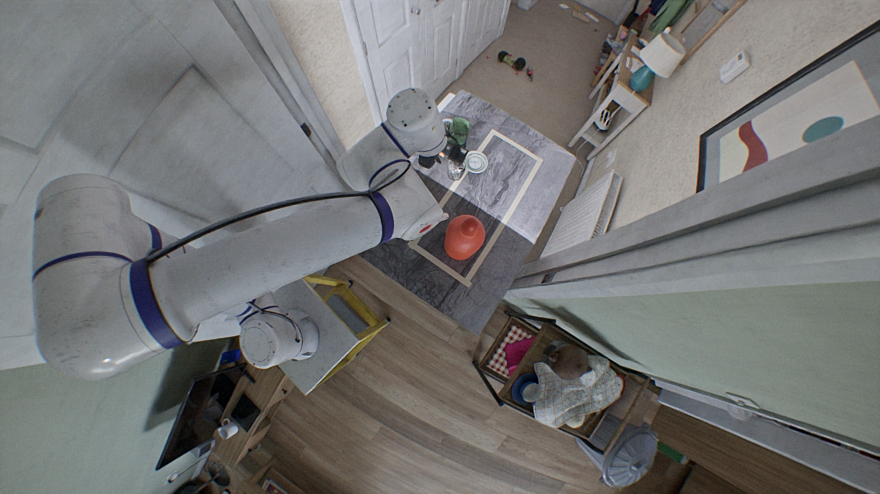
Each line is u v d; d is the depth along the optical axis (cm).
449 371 164.2
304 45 70.8
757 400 36.5
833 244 8.4
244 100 53.0
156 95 31.5
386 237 46.6
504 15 196.2
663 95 98.7
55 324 11.6
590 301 65.2
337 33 78.9
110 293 16.3
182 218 54.3
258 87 54.2
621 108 167.3
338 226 38.7
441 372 164.1
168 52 28.6
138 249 25.3
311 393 160.1
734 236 18.0
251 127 61.7
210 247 27.5
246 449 116.2
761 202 14.8
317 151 96.6
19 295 19.6
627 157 121.9
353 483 144.0
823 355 14.4
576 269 60.9
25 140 15.4
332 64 89.3
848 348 11.2
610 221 111.5
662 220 34.2
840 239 7.9
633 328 59.8
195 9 27.5
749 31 42.0
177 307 22.0
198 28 30.5
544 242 181.1
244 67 46.3
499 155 101.1
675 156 73.4
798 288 13.4
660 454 139.0
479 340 168.2
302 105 77.5
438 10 118.6
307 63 78.1
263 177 78.5
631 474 93.6
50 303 11.8
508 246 93.7
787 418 30.5
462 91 108.0
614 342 85.6
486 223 95.5
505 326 148.6
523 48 223.3
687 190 60.4
